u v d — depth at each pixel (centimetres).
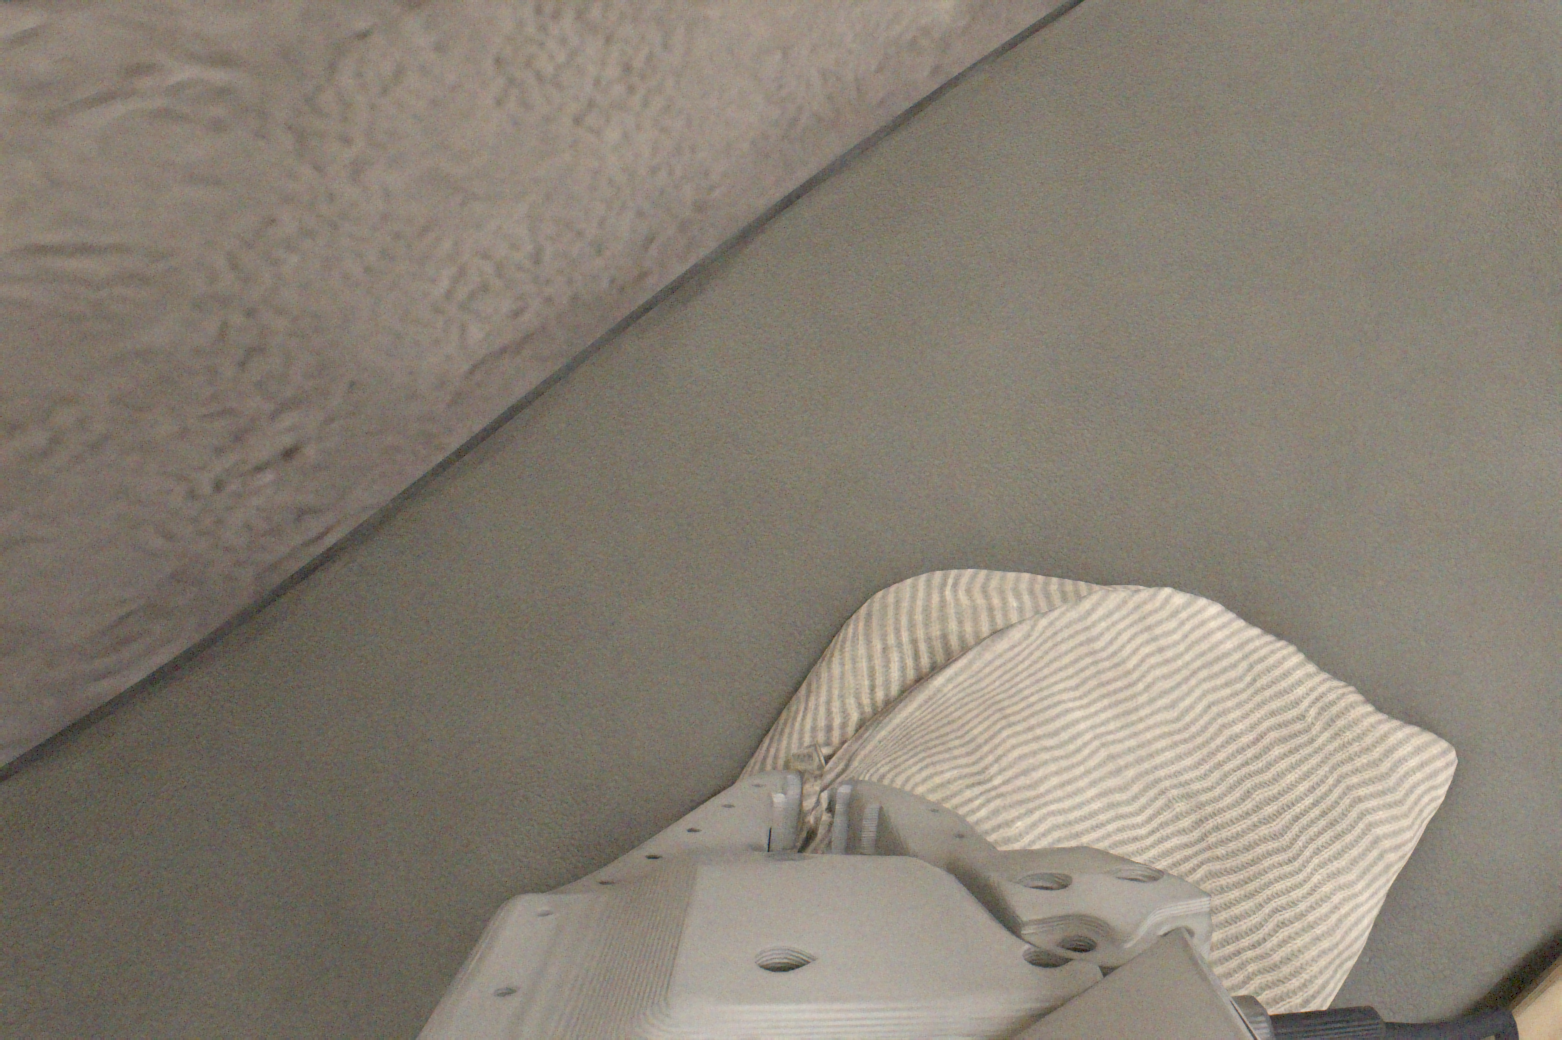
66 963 16.7
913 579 19.7
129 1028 16.3
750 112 29.6
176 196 19.2
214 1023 16.4
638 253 29.3
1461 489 23.5
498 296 26.3
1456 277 26.2
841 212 25.7
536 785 18.7
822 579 21.2
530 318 27.5
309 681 19.2
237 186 19.8
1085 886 10.1
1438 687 21.4
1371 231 26.6
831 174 27.5
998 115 27.5
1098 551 22.1
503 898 17.8
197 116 18.7
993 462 22.8
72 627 22.3
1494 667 21.7
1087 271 25.3
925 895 9.2
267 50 18.9
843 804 15.3
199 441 22.0
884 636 18.7
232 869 17.5
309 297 22.2
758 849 12.3
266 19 18.6
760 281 24.6
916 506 22.2
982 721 17.7
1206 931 10.0
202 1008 16.5
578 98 24.9
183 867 17.5
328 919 17.3
